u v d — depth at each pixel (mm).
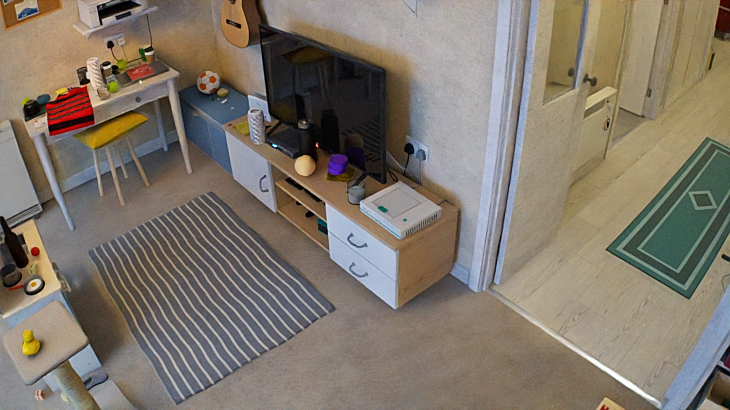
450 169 2480
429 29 2191
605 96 2976
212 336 2493
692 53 4287
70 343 1655
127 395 2209
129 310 2610
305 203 2857
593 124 3008
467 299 2662
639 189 3358
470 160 2353
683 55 4124
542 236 2824
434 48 2220
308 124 2668
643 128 4018
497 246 2590
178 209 3272
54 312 1766
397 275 2406
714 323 1771
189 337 2486
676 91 4372
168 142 3923
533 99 2111
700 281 2653
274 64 2830
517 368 2316
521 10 1838
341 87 2457
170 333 2503
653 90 4002
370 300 2677
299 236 3070
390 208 2401
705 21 4270
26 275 2056
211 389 2259
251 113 2856
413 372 2328
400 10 2267
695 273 2705
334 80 2475
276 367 2361
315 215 3073
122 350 2415
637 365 2267
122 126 3072
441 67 2240
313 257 2931
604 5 2695
